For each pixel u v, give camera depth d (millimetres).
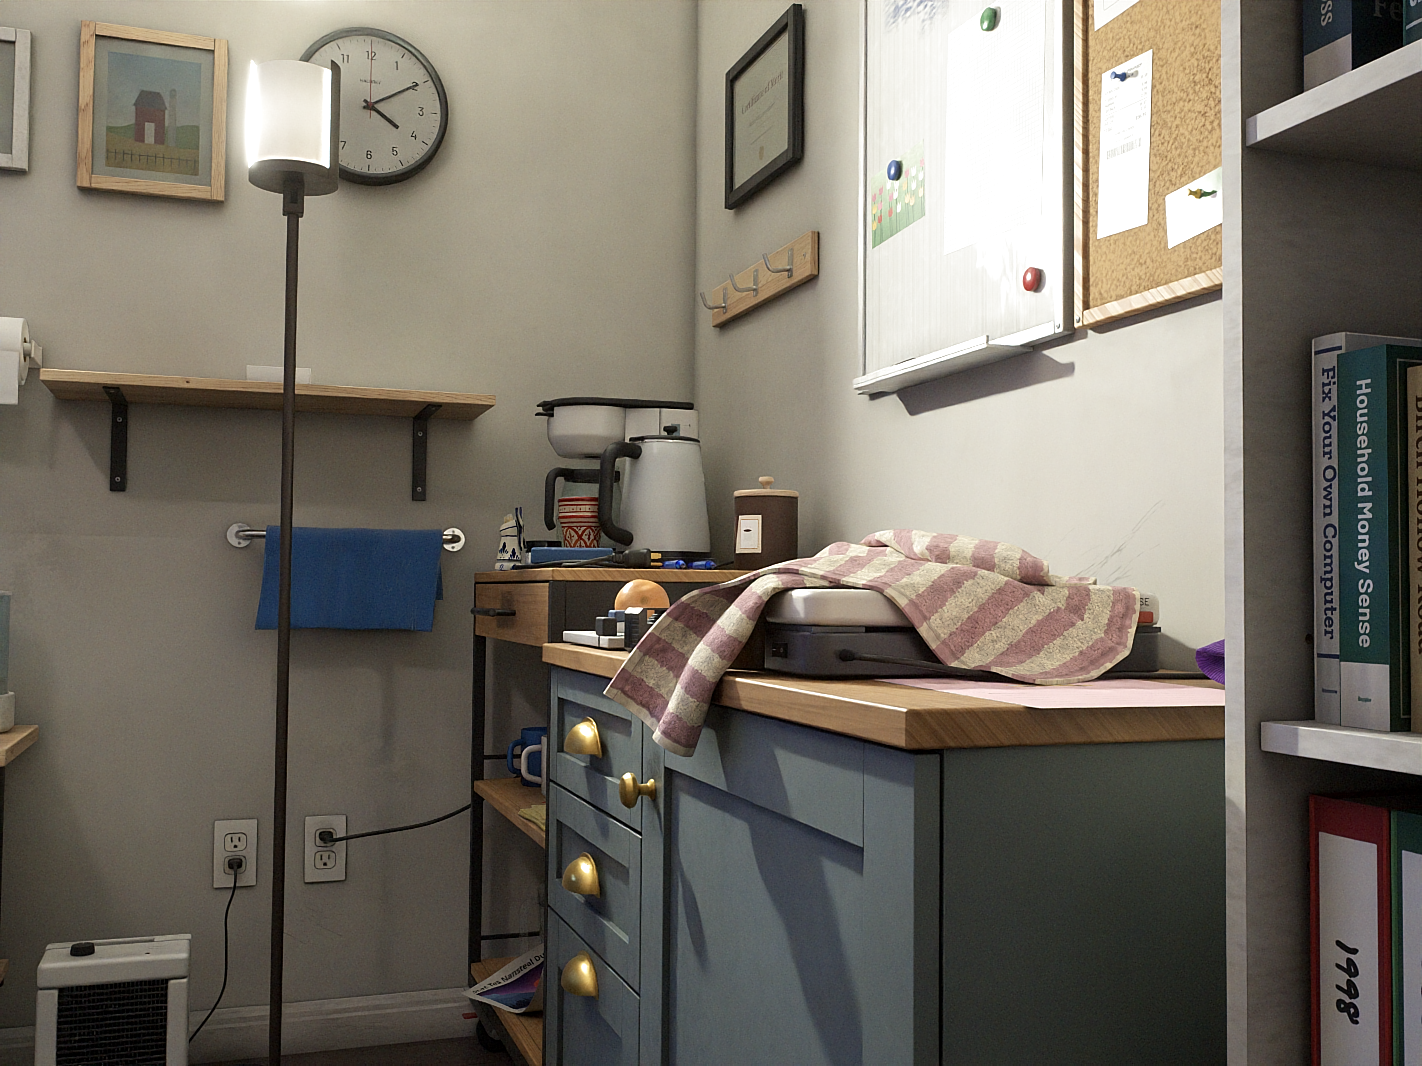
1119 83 1362
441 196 2487
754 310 2341
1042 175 1490
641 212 2617
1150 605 1163
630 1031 1371
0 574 2222
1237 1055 749
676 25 2654
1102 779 863
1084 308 1406
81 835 2249
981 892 831
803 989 987
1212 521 1237
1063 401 1464
